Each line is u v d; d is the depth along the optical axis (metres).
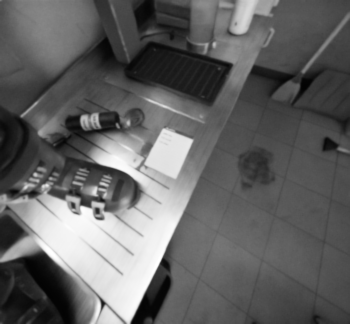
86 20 0.598
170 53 0.681
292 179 1.201
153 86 0.615
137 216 0.422
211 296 0.962
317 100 1.375
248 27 0.692
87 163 0.394
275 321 0.888
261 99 1.545
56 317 0.396
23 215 0.456
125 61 0.670
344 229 1.035
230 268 1.010
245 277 0.984
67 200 0.342
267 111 1.480
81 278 0.376
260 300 0.932
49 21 0.499
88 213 0.439
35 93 0.552
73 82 0.623
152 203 0.433
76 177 0.351
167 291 0.781
